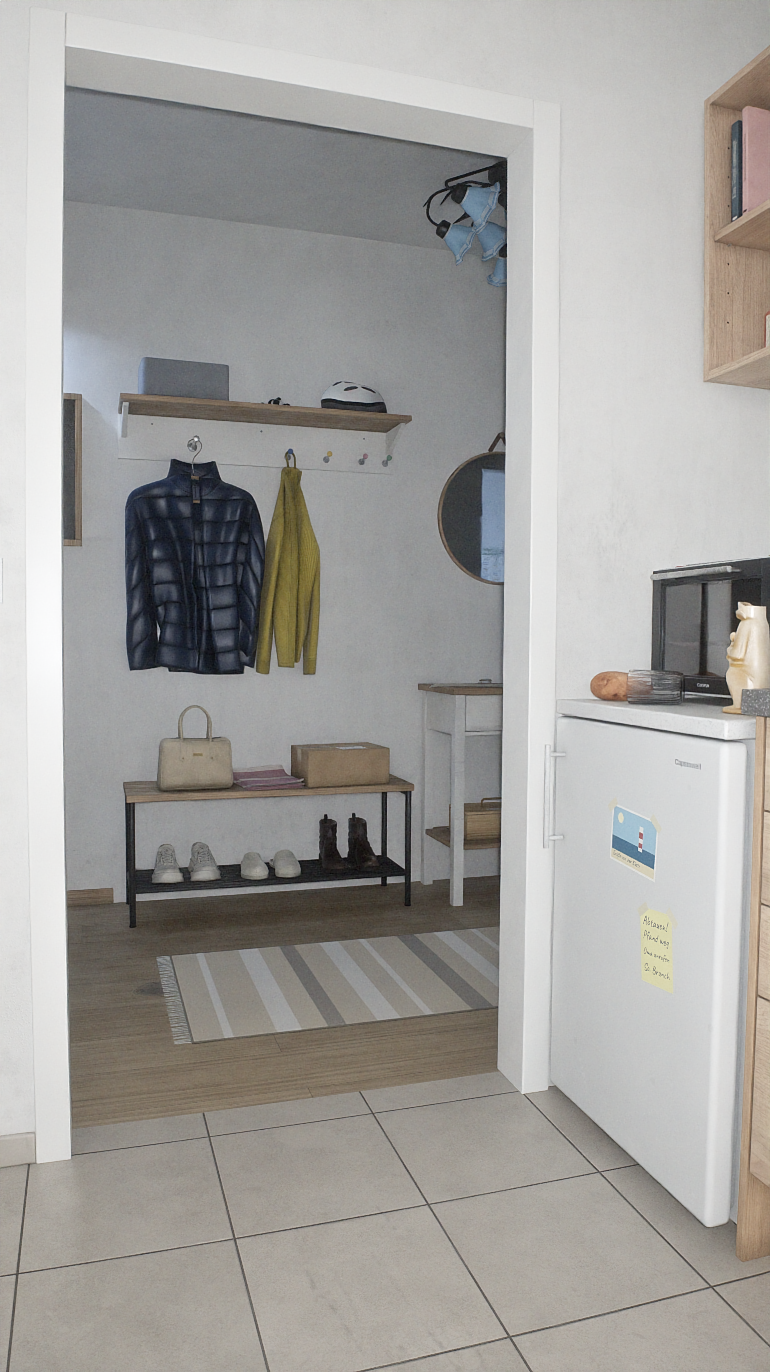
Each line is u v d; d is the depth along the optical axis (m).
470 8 1.869
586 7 1.947
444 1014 2.430
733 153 1.989
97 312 3.337
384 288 3.652
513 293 2.010
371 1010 2.447
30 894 1.680
